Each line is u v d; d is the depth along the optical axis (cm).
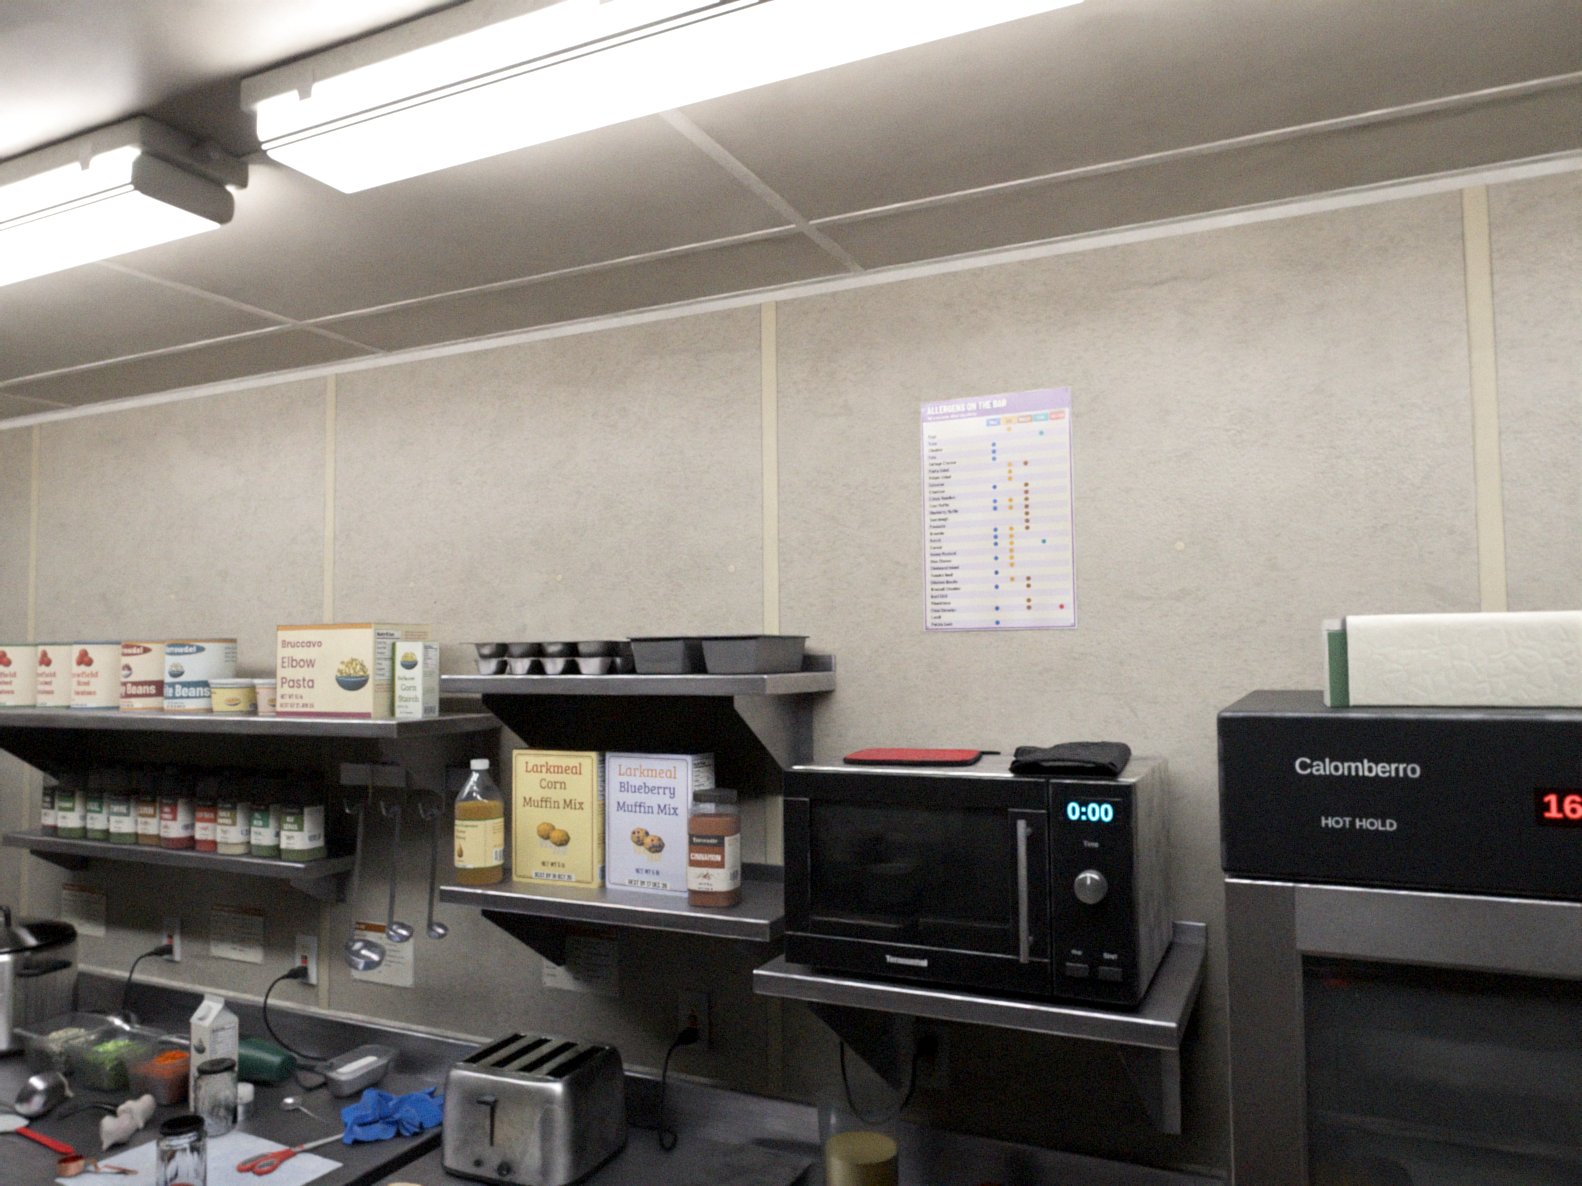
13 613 330.7
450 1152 203.5
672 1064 225.5
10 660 291.8
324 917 269.1
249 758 283.5
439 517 259.3
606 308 234.4
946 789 158.8
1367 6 126.8
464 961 250.0
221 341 254.2
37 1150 215.1
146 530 305.5
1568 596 163.2
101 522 314.3
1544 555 164.8
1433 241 173.0
